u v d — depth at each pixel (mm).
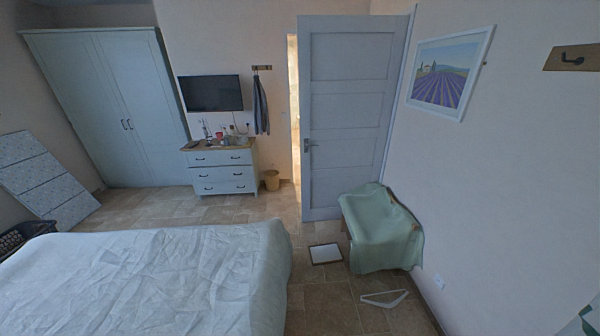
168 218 2559
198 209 2715
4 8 2113
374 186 2192
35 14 2390
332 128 1923
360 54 1644
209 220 2511
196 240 1431
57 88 2469
